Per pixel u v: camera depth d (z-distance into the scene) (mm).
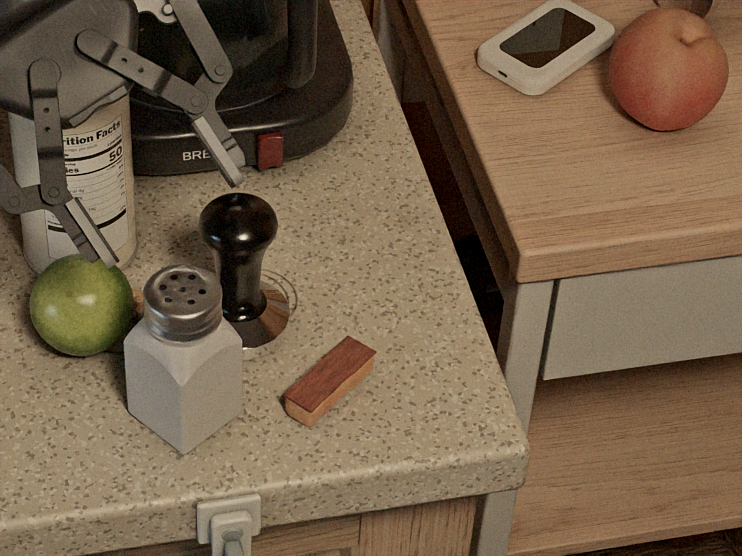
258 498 944
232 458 958
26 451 955
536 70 1272
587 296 1214
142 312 1019
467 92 1274
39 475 944
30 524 924
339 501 967
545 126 1251
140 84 860
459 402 994
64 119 861
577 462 1484
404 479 966
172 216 1090
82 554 950
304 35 1038
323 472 955
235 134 1094
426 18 1334
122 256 1047
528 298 1202
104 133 974
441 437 976
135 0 870
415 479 969
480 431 980
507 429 982
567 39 1299
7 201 857
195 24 867
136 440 964
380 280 1059
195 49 867
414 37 1415
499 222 1201
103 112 963
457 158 1320
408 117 1645
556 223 1181
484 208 1277
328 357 991
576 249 1168
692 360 1572
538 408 1524
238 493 945
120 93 865
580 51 1290
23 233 1042
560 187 1206
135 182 1110
